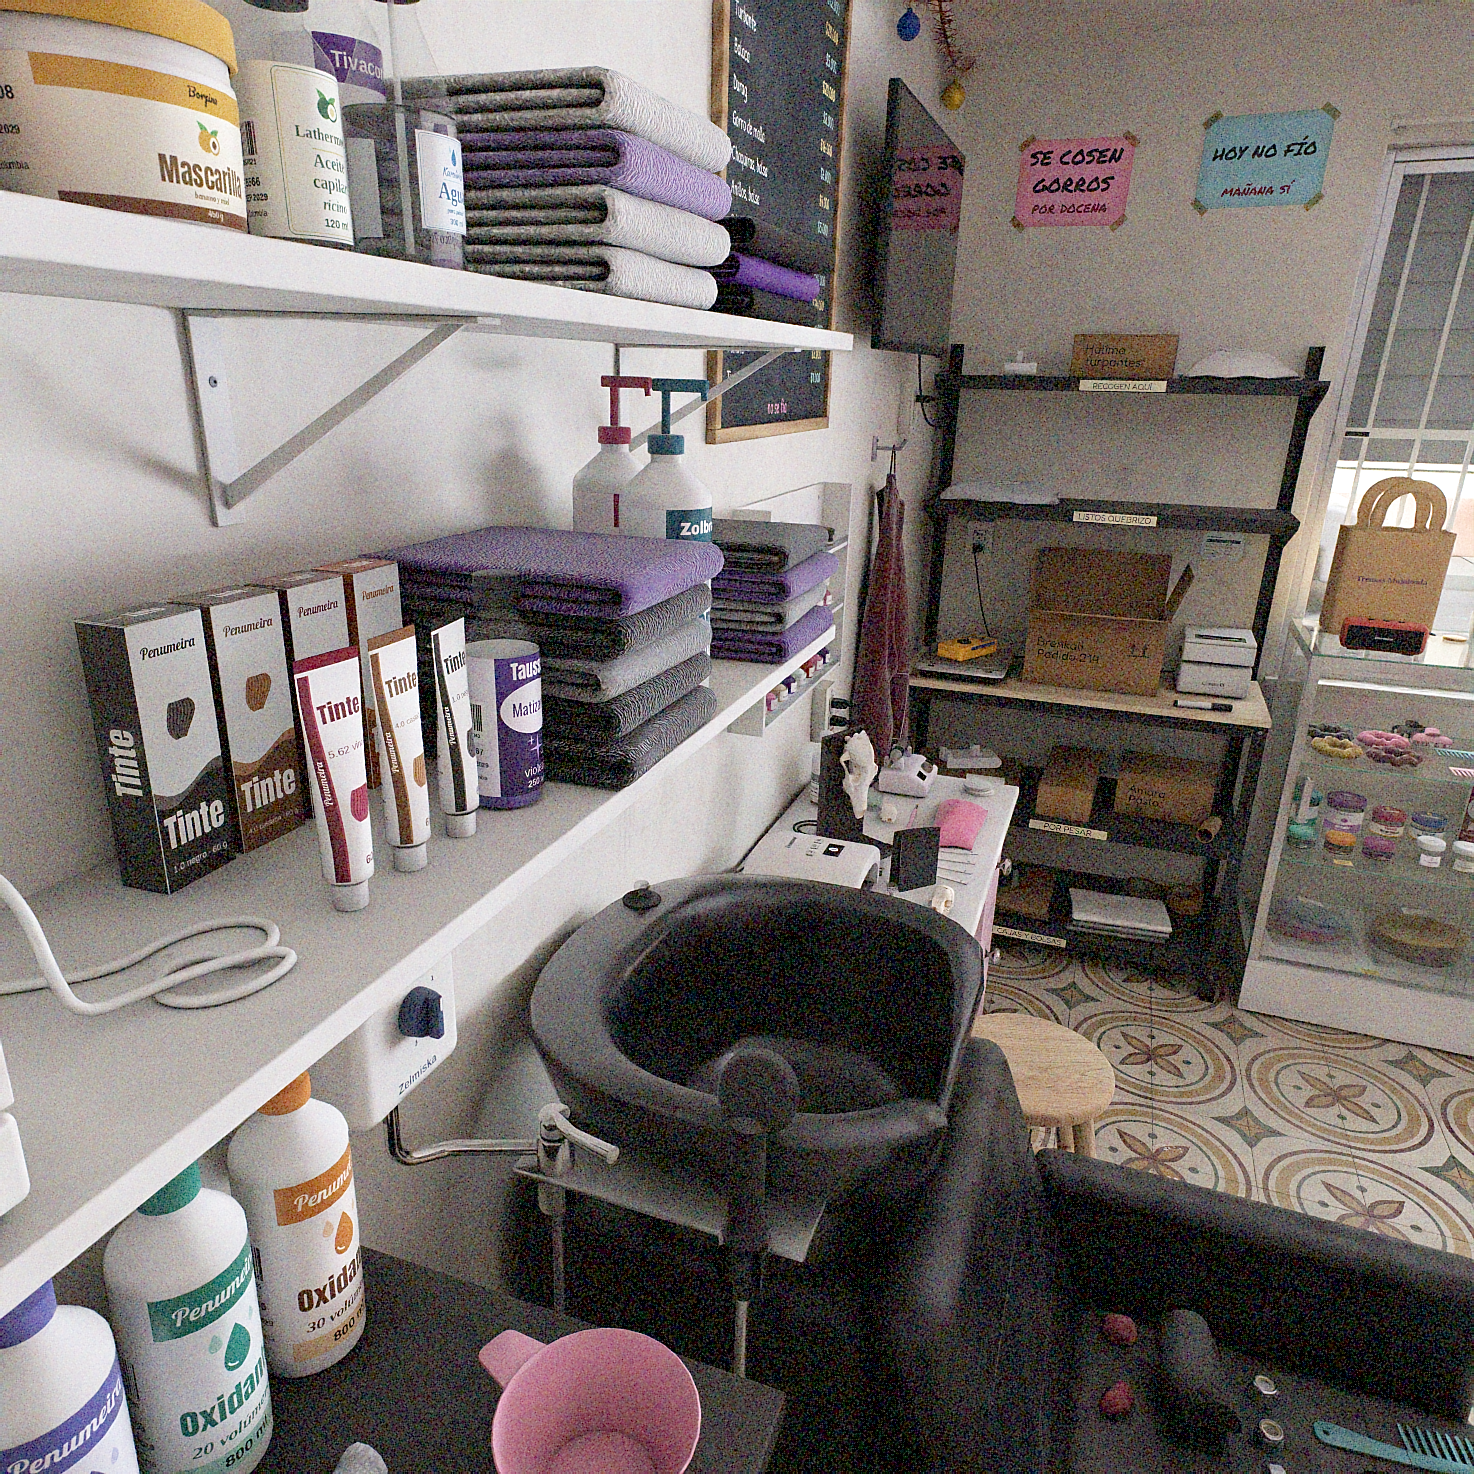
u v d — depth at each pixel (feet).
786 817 6.794
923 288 7.402
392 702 2.043
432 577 2.644
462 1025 3.574
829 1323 3.502
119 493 2.102
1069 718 10.602
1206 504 9.609
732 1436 2.449
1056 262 9.442
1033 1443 3.589
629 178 2.214
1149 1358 4.363
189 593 2.287
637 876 4.818
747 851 6.368
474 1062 3.684
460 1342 2.660
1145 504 9.512
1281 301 8.969
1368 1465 3.991
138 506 2.145
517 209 2.304
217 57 1.378
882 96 6.845
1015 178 9.360
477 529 3.253
